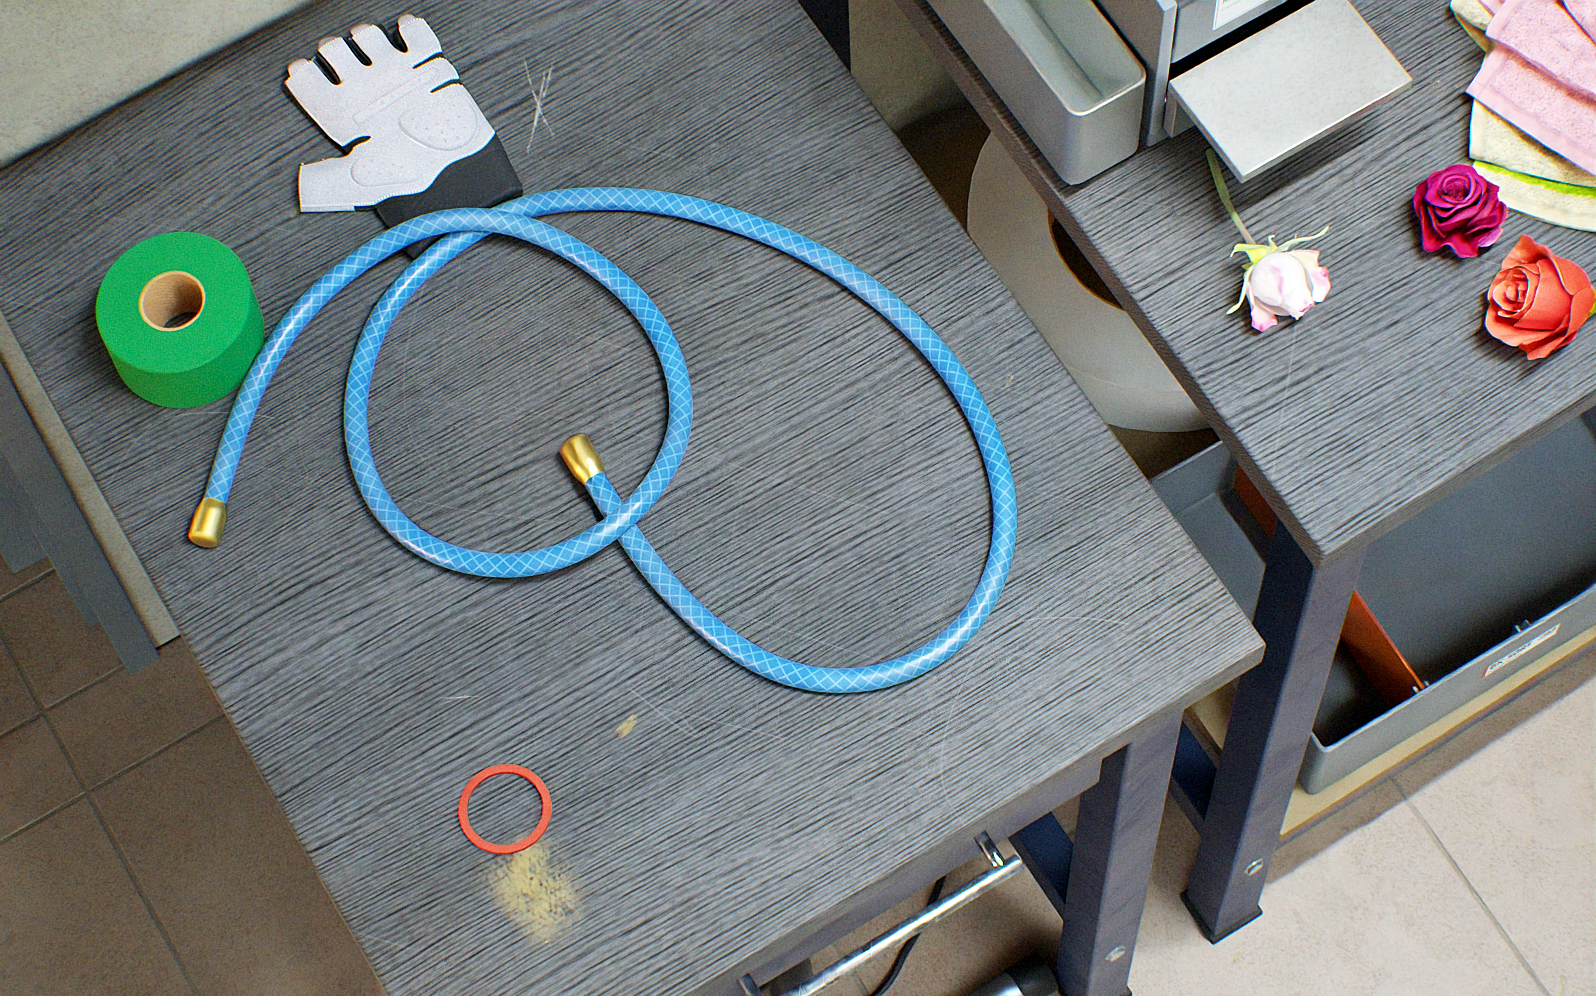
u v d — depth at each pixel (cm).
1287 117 200.0
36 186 222.2
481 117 221.8
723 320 216.2
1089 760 204.0
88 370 216.0
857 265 217.6
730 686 205.2
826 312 216.2
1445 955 278.8
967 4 205.6
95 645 294.7
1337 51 202.0
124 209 221.2
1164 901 281.7
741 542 209.4
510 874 200.3
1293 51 202.0
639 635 206.9
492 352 215.7
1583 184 205.7
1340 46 202.1
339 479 212.1
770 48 225.0
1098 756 204.4
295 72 223.9
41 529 276.7
